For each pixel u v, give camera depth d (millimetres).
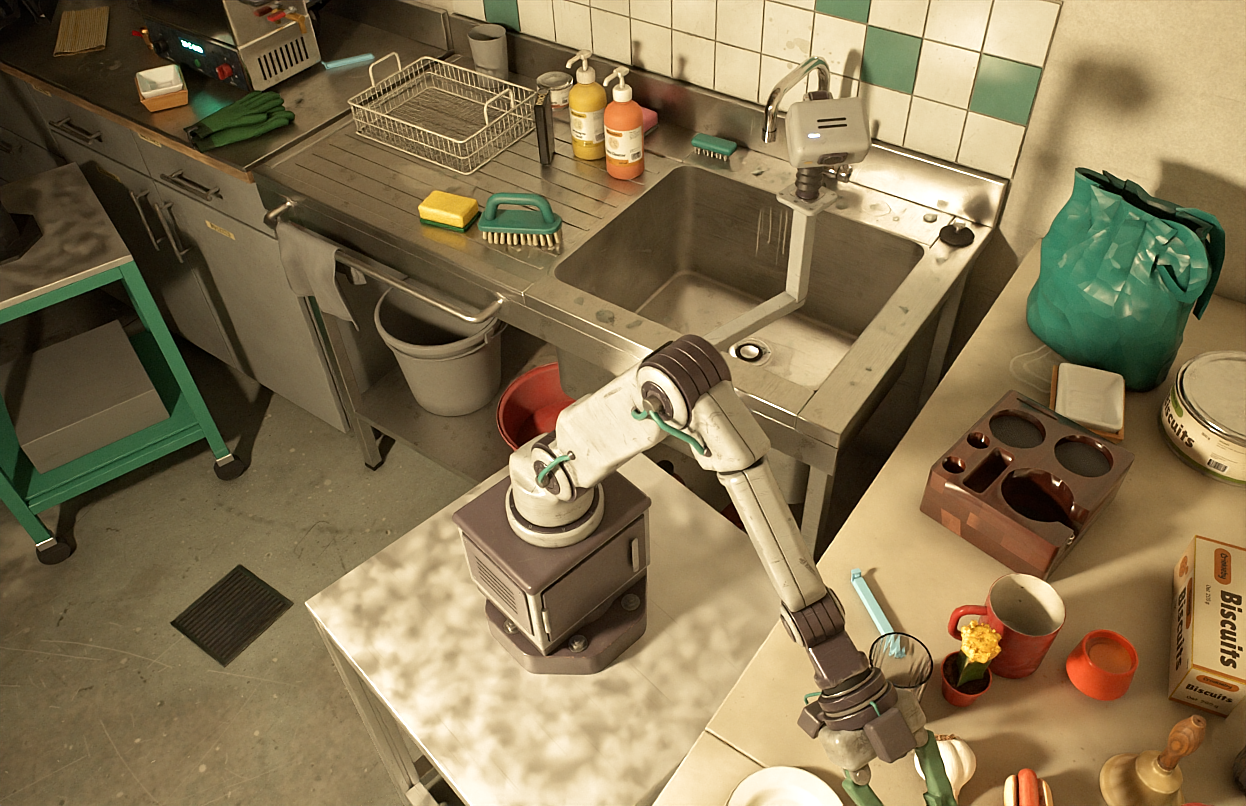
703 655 1308
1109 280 1331
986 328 1512
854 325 1879
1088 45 1443
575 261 1709
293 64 2154
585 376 1744
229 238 2213
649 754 1213
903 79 1643
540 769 1204
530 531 1166
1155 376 1375
